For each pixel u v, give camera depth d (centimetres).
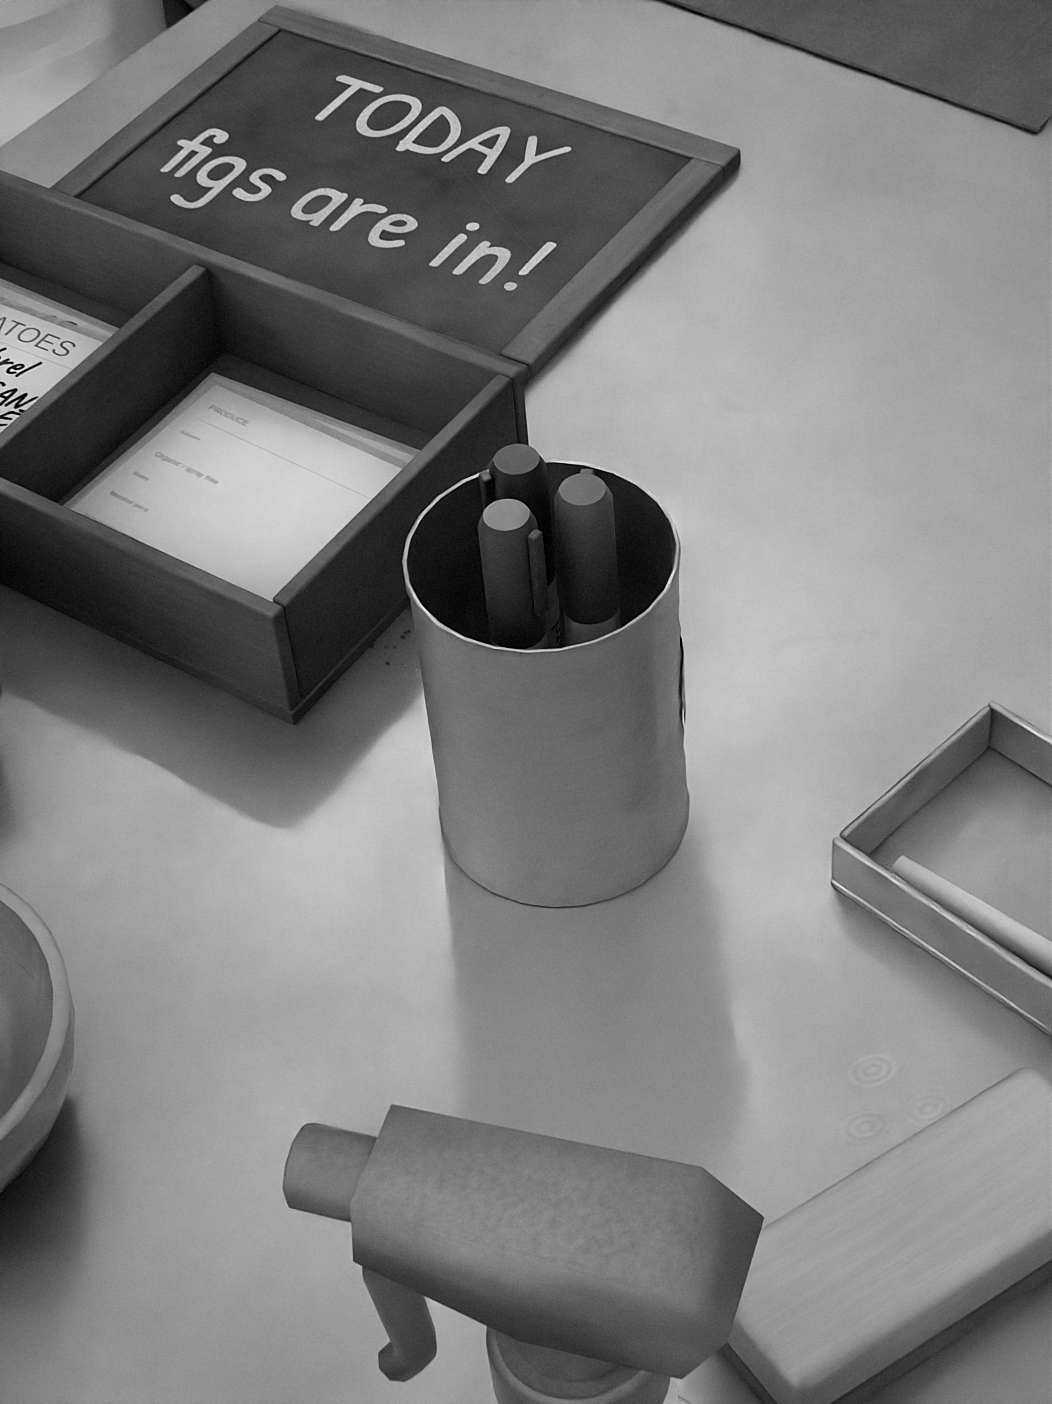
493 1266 41.4
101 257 95.7
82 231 95.3
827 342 94.6
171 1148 72.9
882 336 94.6
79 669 85.7
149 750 83.1
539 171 101.7
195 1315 69.2
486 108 104.8
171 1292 69.7
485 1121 72.9
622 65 107.4
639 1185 41.3
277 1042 75.1
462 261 98.1
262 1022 75.6
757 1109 72.6
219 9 112.3
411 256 98.5
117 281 96.2
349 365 91.4
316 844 80.0
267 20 110.0
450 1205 41.3
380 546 83.5
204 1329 68.9
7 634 87.0
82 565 84.4
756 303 96.3
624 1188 41.3
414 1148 42.1
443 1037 74.9
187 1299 69.5
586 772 73.7
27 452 87.8
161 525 88.6
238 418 92.1
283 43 109.0
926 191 100.4
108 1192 72.0
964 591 85.7
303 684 82.8
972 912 75.3
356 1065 74.4
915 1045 73.7
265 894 78.8
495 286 96.9
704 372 93.8
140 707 84.4
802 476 89.8
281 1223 71.0
